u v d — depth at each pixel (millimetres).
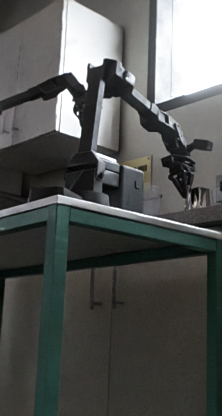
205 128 2477
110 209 1214
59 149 2801
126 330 1745
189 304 1604
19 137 2750
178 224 1331
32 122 2699
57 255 1115
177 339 1609
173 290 1651
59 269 1112
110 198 2100
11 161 3009
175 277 1656
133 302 1747
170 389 1592
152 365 1651
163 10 2859
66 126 2606
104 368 1777
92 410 1778
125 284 1784
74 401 1839
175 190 2526
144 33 2861
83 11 2782
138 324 1717
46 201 1161
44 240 1521
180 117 2589
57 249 1117
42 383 1062
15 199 3159
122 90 1647
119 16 3020
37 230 1399
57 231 1123
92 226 1183
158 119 1774
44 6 3532
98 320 1835
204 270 1591
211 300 1382
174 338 1616
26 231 1416
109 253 1674
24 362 2047
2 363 2133
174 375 1592
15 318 2132
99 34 2831
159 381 1623
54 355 1076
